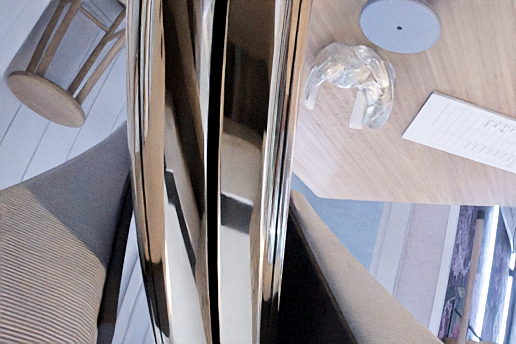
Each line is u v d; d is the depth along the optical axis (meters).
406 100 0.404
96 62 1.818
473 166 0.475
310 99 0.373
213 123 0.183
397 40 0.305
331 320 0.051
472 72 0.356
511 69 0.343
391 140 0.465
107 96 1.875
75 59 1.720
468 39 0.327
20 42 1.151
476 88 0.370
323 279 0.058
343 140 0.485
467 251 1.810
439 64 0.356
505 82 0.356
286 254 0.068
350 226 3.592
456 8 0.305
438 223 1.637
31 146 1.536
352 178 0.557
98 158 0.054
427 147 0.462
